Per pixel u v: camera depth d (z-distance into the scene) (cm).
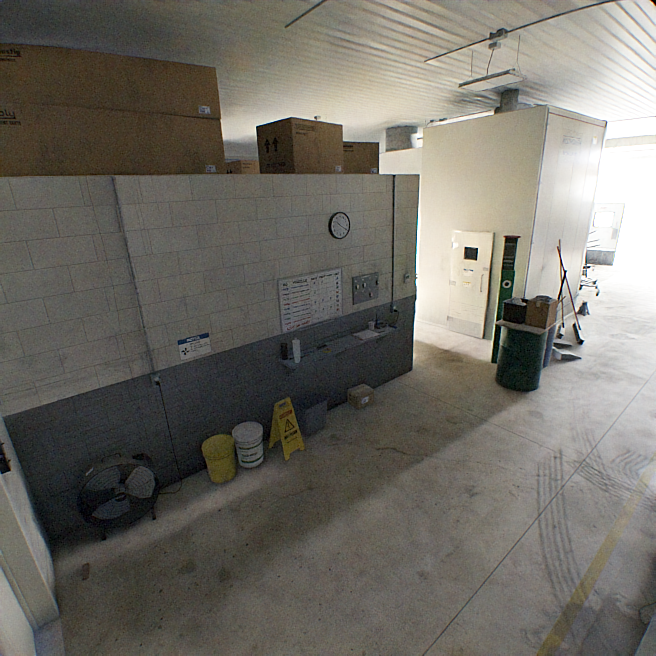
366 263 462.2
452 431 427.1
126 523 316.2
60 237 263.9
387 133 937.0
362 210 437.6
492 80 411.7
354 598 253.9
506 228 607.2
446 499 332.7
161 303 319.3
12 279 252.6
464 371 567.5
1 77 251.8
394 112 755.6
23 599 230.9
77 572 280.5
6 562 221.3
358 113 752.1
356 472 371.3
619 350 613.2
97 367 299.4
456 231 673.0
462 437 415.8
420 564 275.1
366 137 1069.6
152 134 309.5
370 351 506.4
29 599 234.3
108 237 282.7
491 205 617.4
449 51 430.4
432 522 310.1
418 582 262.3
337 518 318.9
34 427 281.4
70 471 304.8
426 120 843.1
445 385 529.4
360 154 460.5
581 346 635.5
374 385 529.4
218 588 264.8
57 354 279.8
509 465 369.6
